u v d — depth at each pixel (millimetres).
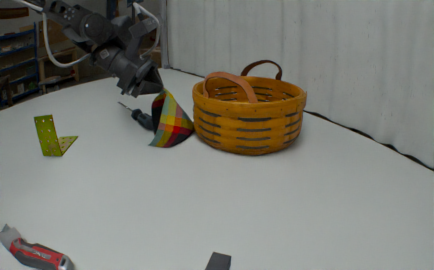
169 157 468
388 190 344
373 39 459
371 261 223
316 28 592
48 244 249
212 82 601
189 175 414
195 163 448
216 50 971
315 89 666
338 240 268
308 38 620
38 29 4313
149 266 247
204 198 360
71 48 4790
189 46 1165
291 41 684
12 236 230
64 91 1024
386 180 371
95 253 254
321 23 577
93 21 394
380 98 487
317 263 241
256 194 366
